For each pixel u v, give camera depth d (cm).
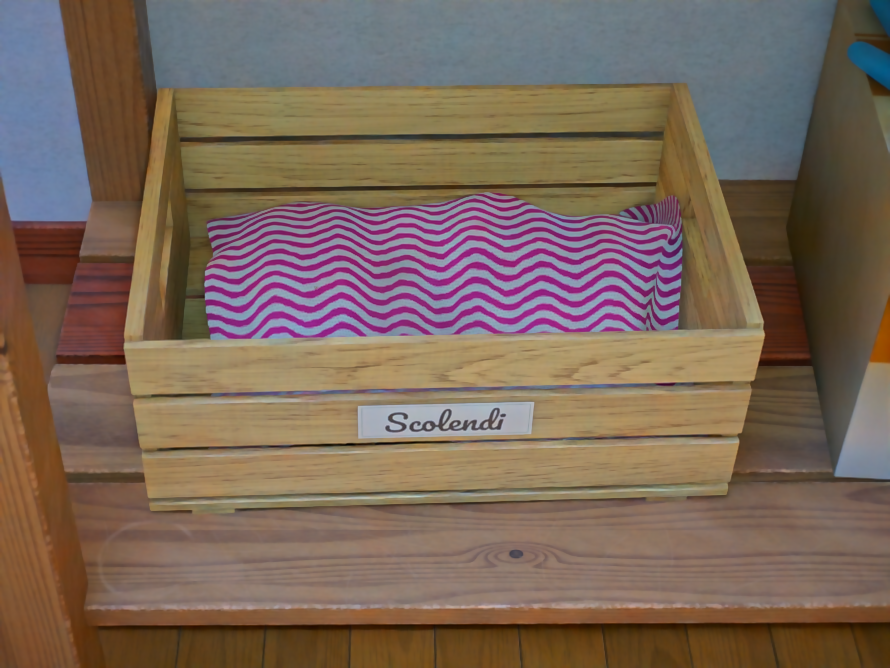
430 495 108.3
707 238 109.5
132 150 130.6
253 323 112.6
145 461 103.9
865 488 111.6
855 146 110.9
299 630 120.2
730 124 140.0
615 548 106.7
